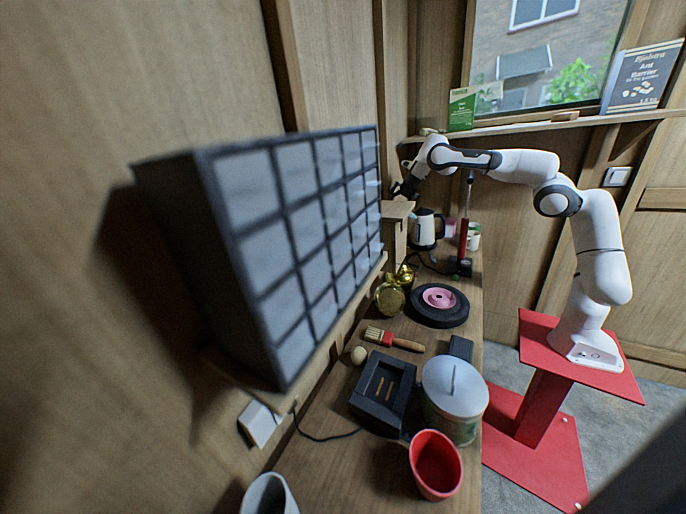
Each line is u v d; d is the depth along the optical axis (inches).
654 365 49.94
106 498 11.62
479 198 54.65
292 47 17.57
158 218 10.36
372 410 22.76
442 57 46.82
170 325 13.63
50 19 8.37
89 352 10.52
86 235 10.02
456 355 27.10
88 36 9.29
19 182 8.25
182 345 14.39
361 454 21.52
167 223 10.03
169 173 7.92
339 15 24.93
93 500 11.15
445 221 51.27
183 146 13.10
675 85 32.60
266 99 17.84
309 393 29.05
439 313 33.85
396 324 35.46
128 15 10.28
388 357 27.89
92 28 9.35
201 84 13.51
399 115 47.95
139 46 10.78
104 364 11.05
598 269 26.91
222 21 14.07
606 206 25.31
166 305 13.31
